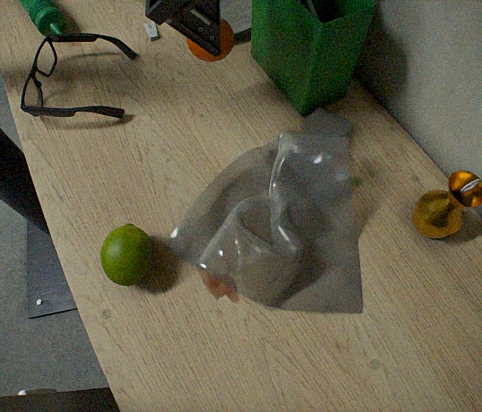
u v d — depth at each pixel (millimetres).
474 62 365
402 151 496
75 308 1265
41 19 554
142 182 474
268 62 527
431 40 401
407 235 443
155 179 476
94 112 488
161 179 476
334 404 364
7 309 1268
